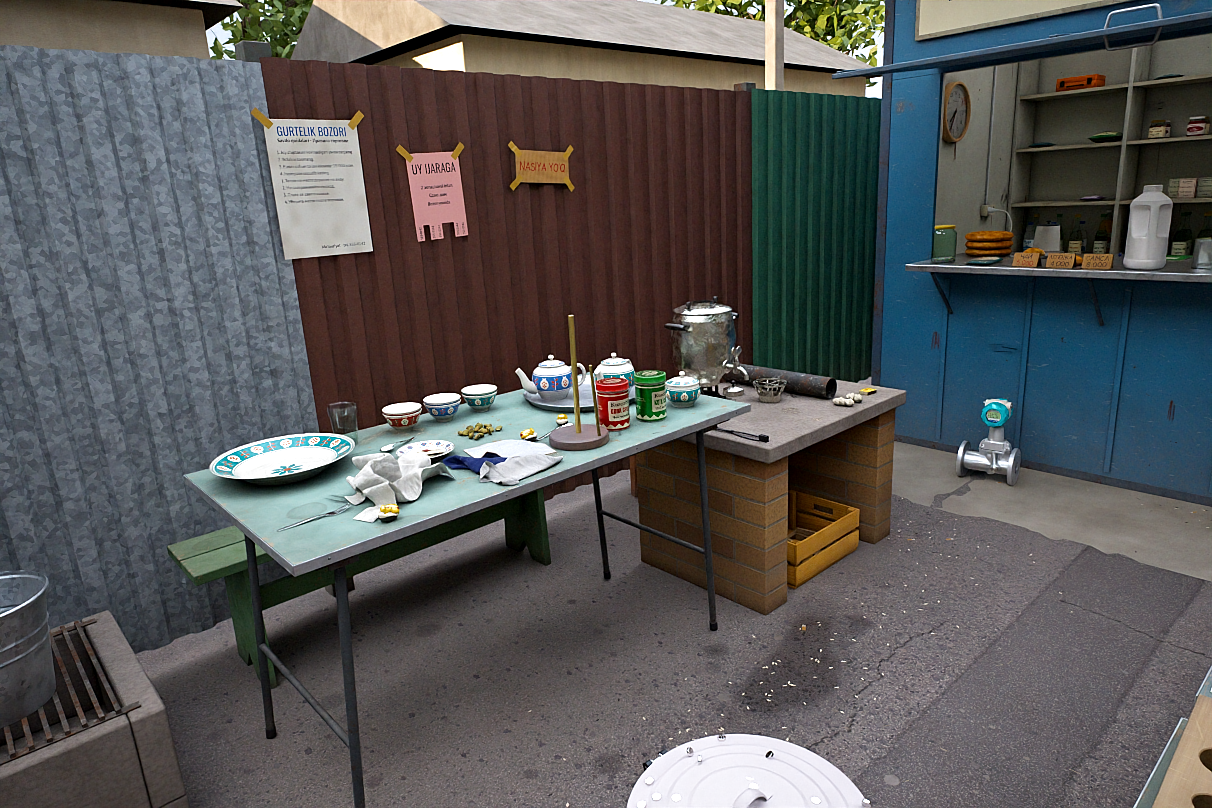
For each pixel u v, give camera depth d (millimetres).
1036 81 4692
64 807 1592
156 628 2332
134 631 2309
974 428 3701
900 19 3544
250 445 1905
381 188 2611
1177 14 2813
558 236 3155
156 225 2170
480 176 2865
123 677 1810
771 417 2584
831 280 4580
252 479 1676
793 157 4141
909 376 3890
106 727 1635
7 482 2027
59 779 1577
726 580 2561
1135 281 3088
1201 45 4119
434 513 1536
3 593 1769
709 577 2339
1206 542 2781
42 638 1688
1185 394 3046
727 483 2463
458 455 1878
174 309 2232
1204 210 4260
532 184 3028
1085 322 3251
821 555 2686
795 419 2548
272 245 2387
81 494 2145
